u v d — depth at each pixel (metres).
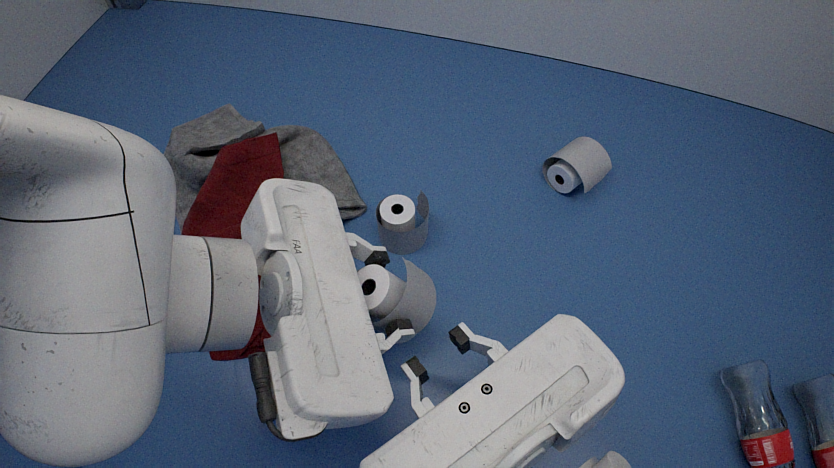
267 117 0.661
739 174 0.611
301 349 0.281
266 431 0.450
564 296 0.521
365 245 0.383
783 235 0.561
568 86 0.692
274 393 0.269
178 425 0.451
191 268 0.247
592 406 0.280
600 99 0.679
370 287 0.387
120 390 0.161
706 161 0.621
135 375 0.167
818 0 0.494
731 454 0.432
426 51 0.732
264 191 0.328
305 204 0.357
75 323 0.147
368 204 0.585
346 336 0.307
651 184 0.600
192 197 0.579
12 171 0.129
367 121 0.656
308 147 0.590
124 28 0.785
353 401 0.281
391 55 0.727
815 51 0.558
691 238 0.559
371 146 0.633
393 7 0.723
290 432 0.260
